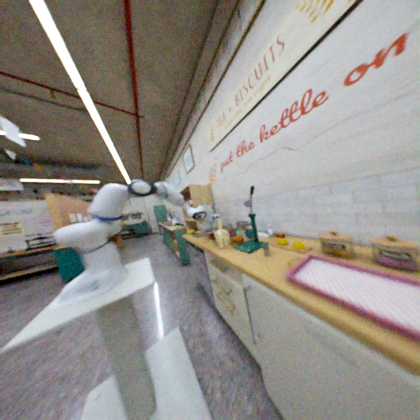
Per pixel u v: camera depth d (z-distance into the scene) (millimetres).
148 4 899
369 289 291
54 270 2361
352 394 242
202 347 736
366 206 509
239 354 680
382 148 453
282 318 355
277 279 376
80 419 519
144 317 1007
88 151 2644
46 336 938
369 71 443
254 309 462
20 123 1763
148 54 1177
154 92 1547
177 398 540
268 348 439
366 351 212
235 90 936
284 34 614
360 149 496
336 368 258
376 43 420
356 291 290
